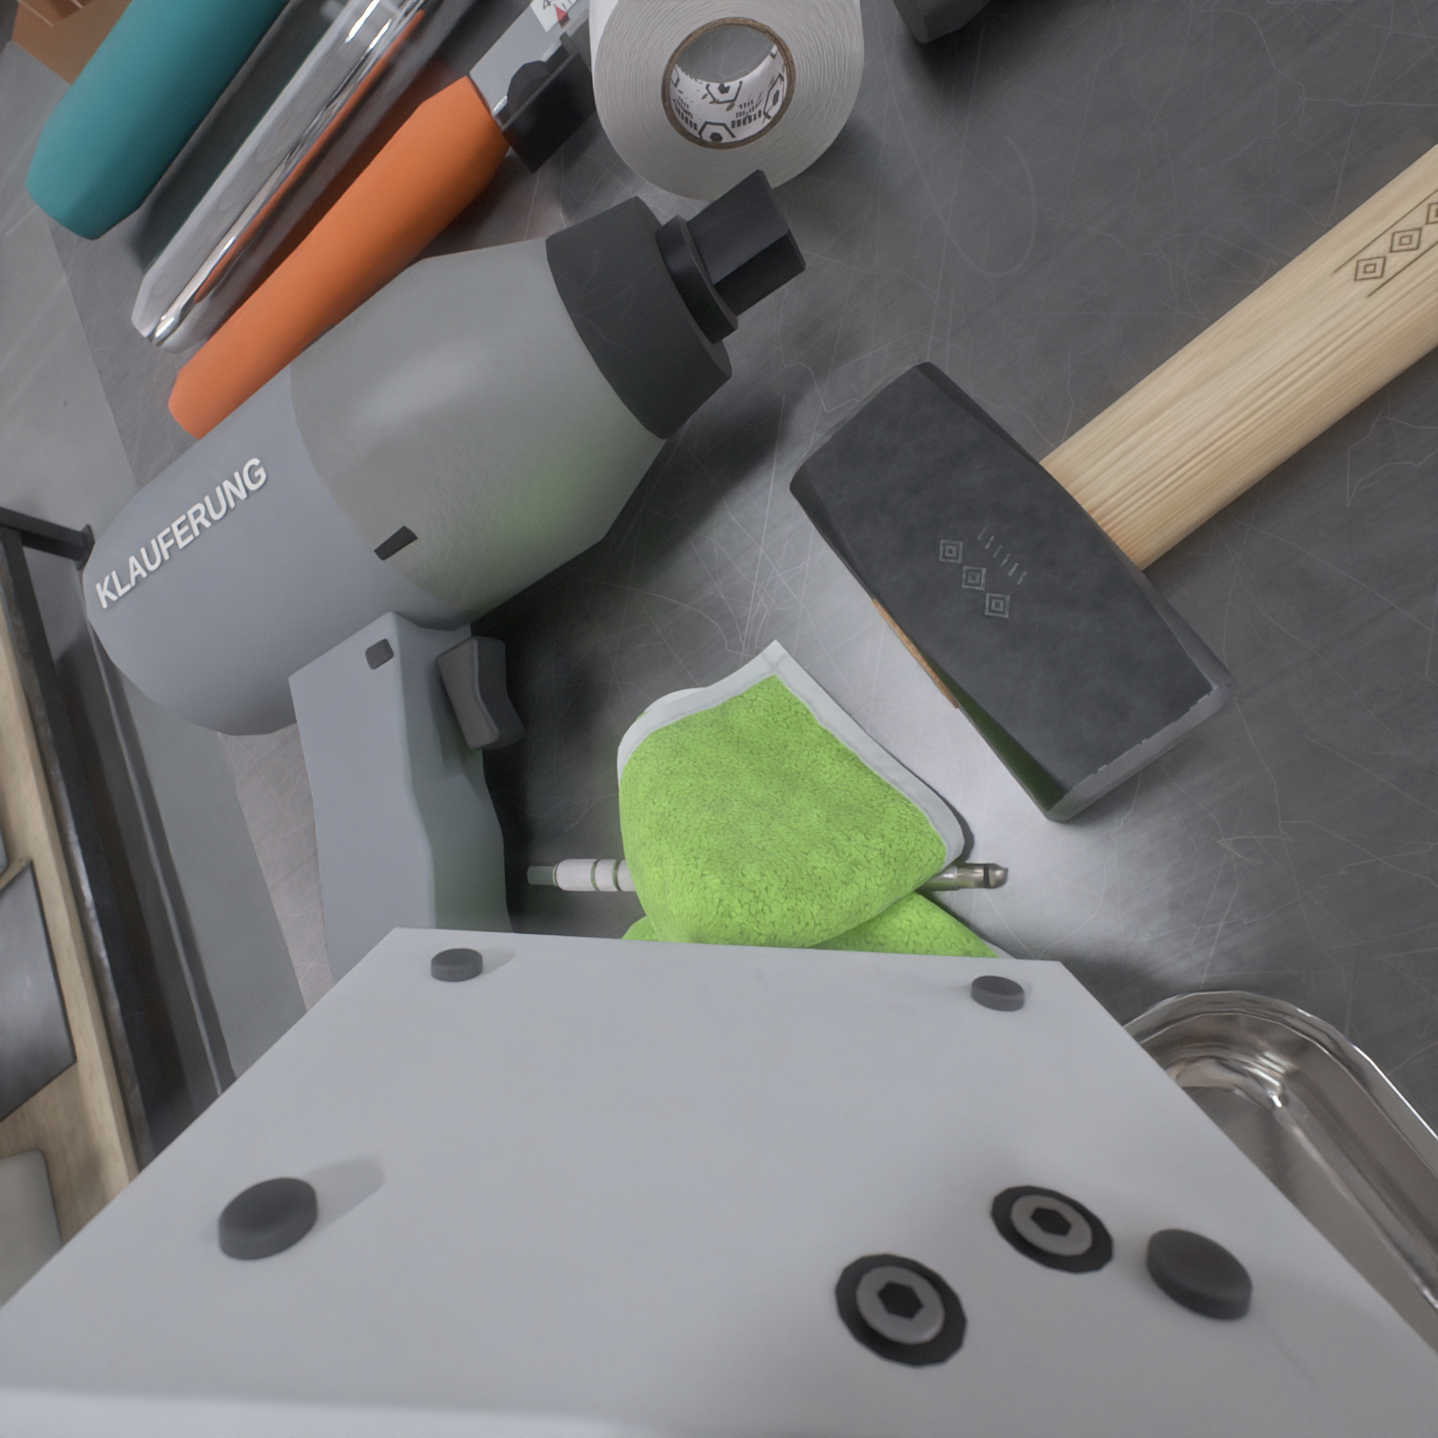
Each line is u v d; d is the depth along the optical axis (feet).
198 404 1.044
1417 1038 0.542
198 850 5.372
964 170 0.735
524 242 0.671
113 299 1.323
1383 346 0.517
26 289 7.092
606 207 0.907
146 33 1.123
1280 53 0.637
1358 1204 0.519
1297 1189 0.534
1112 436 0.567
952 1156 0.220
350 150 1.060
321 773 0.782
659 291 0.617
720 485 0.809
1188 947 0.601
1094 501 0.564
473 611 0.791
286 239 1.119
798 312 0.791
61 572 6.422
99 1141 4.460
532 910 0.853
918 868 0.617
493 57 0.907
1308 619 0.590
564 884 0.806
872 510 0.595
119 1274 0.171
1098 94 0.691
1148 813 0.621
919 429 0.588
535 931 0.849
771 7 0.647
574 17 0.863
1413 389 0.579
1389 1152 0.478
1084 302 0.679
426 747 0.770
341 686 0.767
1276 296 0.540
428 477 0.651
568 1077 0.248
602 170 0.914
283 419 0.675
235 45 1.159
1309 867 0.575
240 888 5.158
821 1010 0.298
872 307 0.759
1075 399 0.674
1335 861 0.569
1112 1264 0.185
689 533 0.818
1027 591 0.545
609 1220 0.191
